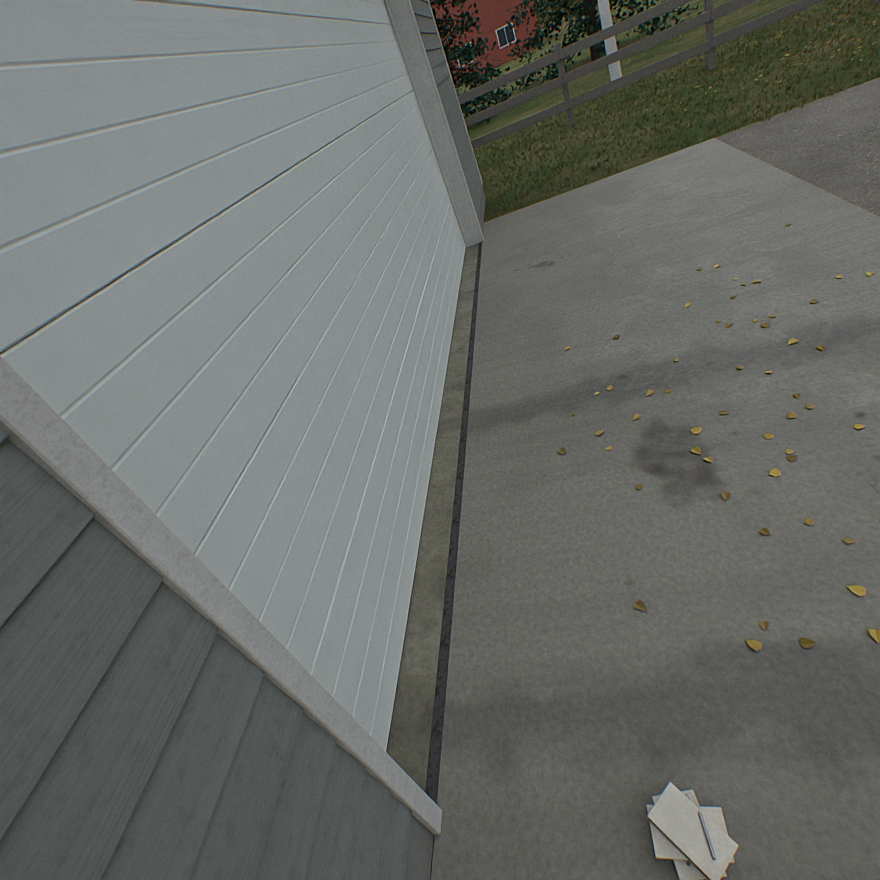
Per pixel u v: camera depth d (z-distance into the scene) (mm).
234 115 1731
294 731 1020
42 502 670
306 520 1594
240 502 1330
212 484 1250
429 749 1696
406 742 1744
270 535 1414
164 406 1162
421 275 3637
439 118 5110
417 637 2051
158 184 1306
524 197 6572
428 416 3039
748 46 8720
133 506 778
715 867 1182
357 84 3205
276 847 919
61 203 1029
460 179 5434
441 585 2209
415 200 3997
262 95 1958
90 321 1030
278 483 1502
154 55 1412
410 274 3369
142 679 747
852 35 6606
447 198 5427
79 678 662
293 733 1016
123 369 1080
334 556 1700
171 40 1497
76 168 1082
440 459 2913
